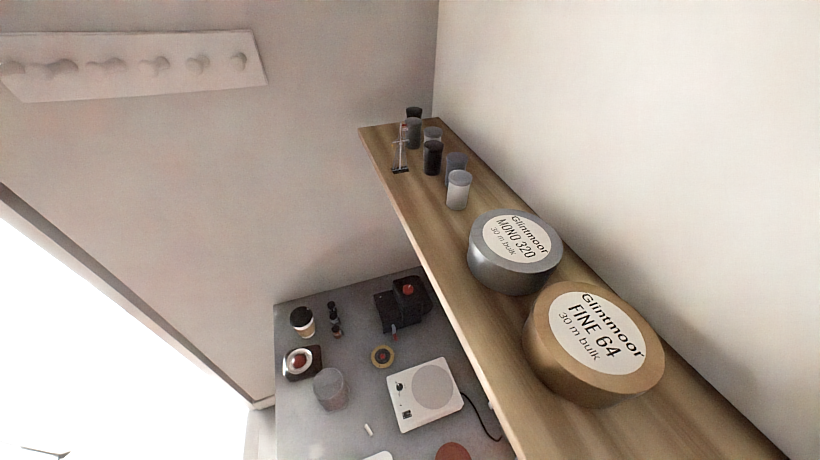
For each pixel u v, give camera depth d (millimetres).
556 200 414
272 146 674
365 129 661
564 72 354
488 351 301
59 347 1473
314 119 665
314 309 994
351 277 1079
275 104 618
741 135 225
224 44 513
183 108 571
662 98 266
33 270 1449
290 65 581
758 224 227
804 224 207
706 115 241
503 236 355
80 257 712
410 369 808
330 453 713
